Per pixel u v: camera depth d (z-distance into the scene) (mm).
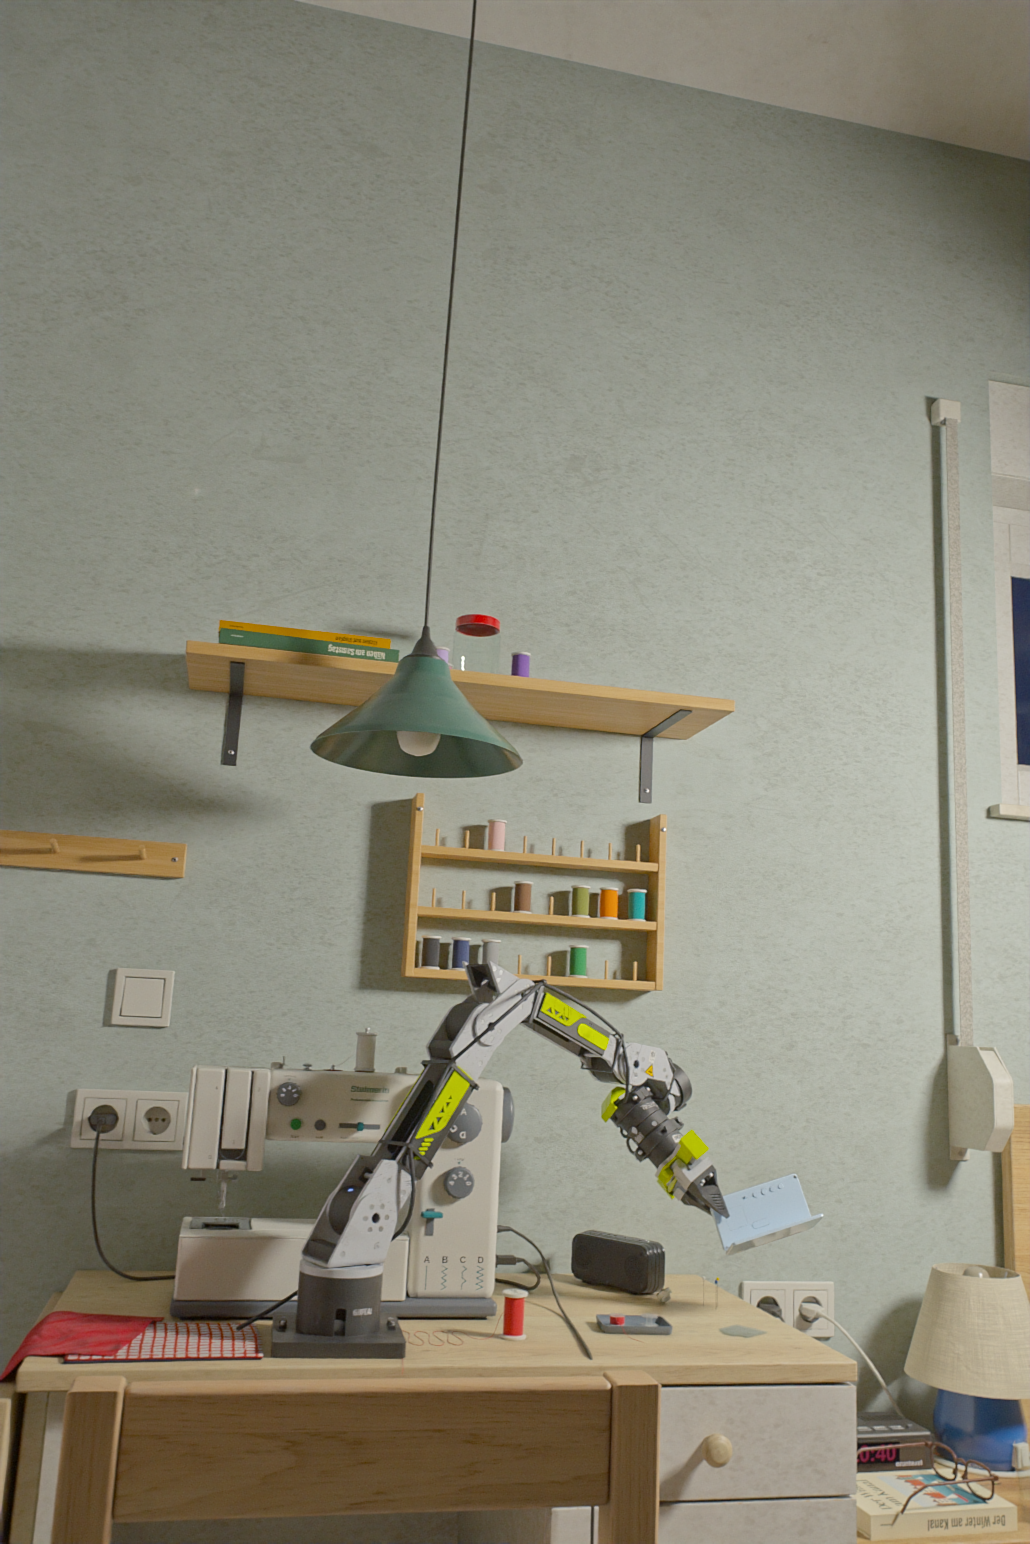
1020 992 2097
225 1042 1798
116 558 1892
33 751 1813
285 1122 1542
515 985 1551
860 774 2105
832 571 2166
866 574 2180
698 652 2080
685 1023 1956
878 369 2266
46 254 1956
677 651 2072
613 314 2164
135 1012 1769
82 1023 1760
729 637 2098
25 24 2020
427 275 2098
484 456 2059
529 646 2015
